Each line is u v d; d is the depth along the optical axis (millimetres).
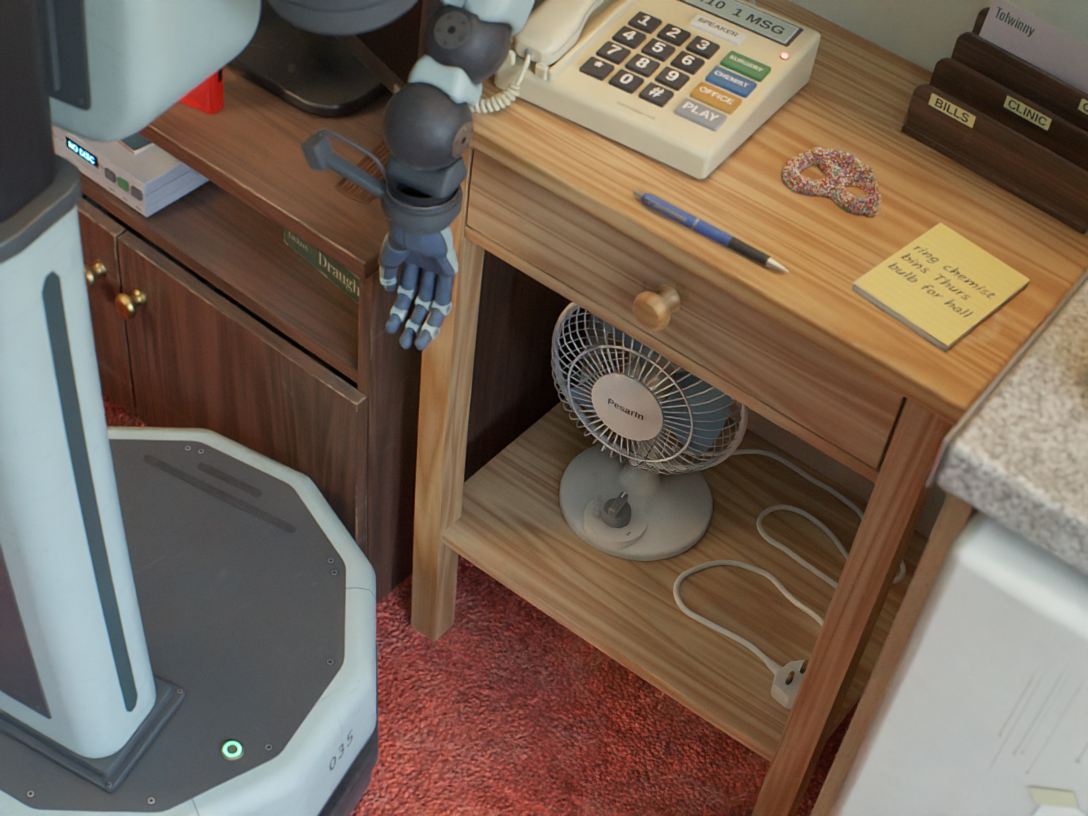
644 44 1250
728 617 1602
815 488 1762
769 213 1199
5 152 808
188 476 1486
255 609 1401
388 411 1525
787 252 1170
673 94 1214
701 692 1528
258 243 1556
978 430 871
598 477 1653
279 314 1491
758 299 1136
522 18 1115
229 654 1359
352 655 1397
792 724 1445
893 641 1048
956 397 1101
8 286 851
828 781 1182
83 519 1043
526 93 1219
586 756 1668
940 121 1300
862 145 1298
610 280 1232
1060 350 940
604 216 1169
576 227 1218
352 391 1474
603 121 1205
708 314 1197
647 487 1635
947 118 1294
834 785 1181
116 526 1099
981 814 1009
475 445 1755
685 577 1625
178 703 1303
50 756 1226
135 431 1511
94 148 1521
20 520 995
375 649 1431
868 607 1294
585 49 1230
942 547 973
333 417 1498
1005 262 1230
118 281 1589
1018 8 1304
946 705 963
